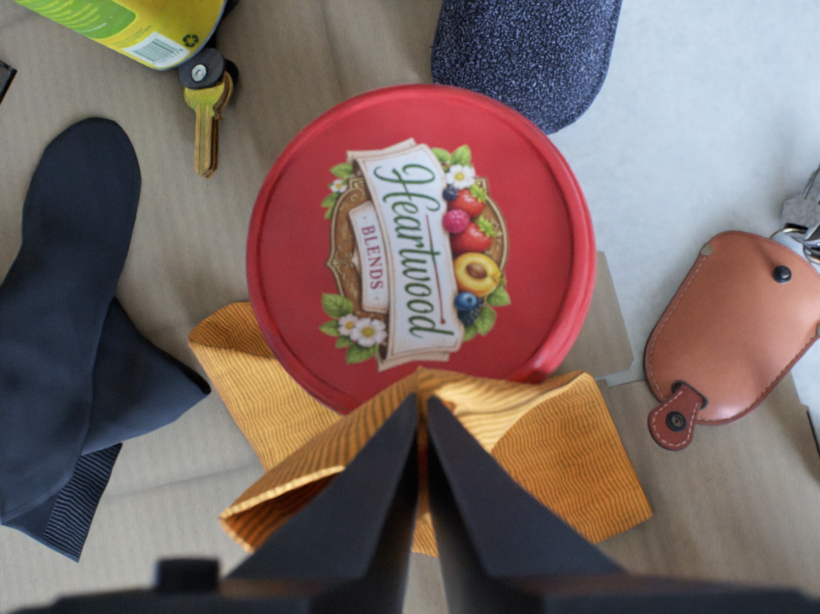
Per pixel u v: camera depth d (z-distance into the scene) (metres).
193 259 0.315
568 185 0.178
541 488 0.275
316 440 0.146
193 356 0.311
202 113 0.306
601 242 0.290
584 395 0.266
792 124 0.283
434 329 0.183
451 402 0.130
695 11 0.293
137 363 0.300
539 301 0.180
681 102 0.291
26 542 0.316
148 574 0.305
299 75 0.315
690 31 0.293
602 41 0.288
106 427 0.297
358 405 0.182
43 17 0.340
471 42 0.285
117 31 0.276
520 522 0.078
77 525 0.309
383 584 0.082
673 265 0.285
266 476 0.146
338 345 0.187
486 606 0.070
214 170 0.308
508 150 0.185
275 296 0.191
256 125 0.316
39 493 0.306
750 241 0.274
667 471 0.275
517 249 0.182
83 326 0.304
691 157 0.288
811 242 0.267
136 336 0.304
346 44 0.313
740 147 0.285
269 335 0.187
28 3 0.252
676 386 0.276
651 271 0.286
